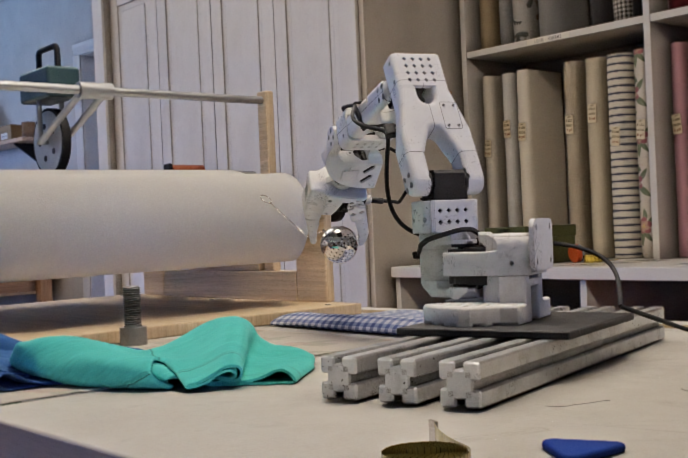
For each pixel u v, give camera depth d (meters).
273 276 1.541
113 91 1.375
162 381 0.800
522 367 0.719
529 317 0.828
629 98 2.792
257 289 1.573
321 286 1.457
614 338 0.878
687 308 2.731
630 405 0.656
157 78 3.813
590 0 2.875
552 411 0.647
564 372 0.769
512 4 3.051
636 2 2.715
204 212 1.298
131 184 1.249
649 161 2.663
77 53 5.715
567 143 2.929
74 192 1.192
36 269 1.168
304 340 1.103
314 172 1.141
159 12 3.786
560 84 3.134
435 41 3.111
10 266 1.143
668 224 2.681
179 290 1.742
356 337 1.110
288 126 3.232
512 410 0.656
